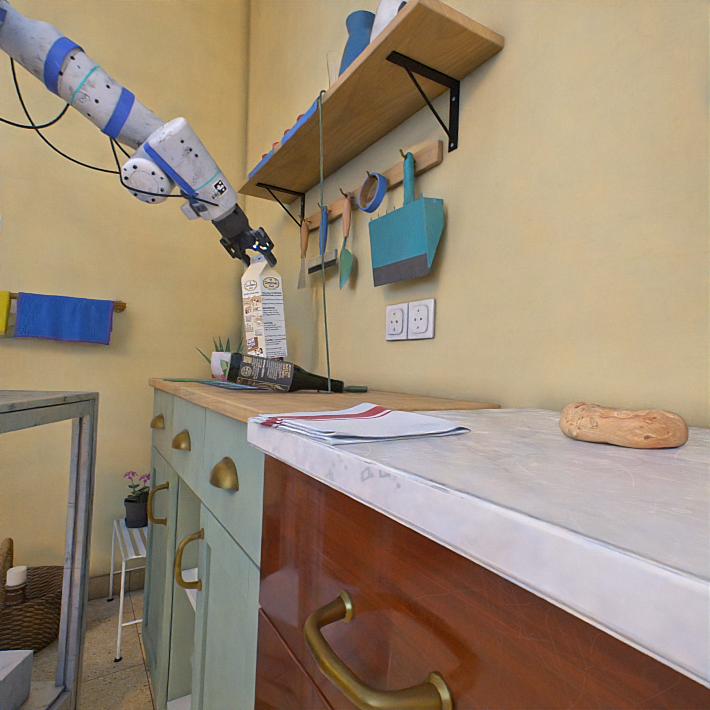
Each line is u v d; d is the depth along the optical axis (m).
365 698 0.243
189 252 1.977
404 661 0.278
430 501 0.239
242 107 2.098
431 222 0.899
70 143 1.764
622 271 0.630
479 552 0.209
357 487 0.300
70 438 1.760
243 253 1.195
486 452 0.331
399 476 0.262
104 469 1.816
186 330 1.970
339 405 0.667
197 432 0.916
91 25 1.804
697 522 0.193
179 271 1.956
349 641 0.332
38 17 1.721
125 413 1.852
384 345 1.106
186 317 1.970
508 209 0.800
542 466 0.290
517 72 0.797
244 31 2.105
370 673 0.308
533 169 0.759
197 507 1.171
